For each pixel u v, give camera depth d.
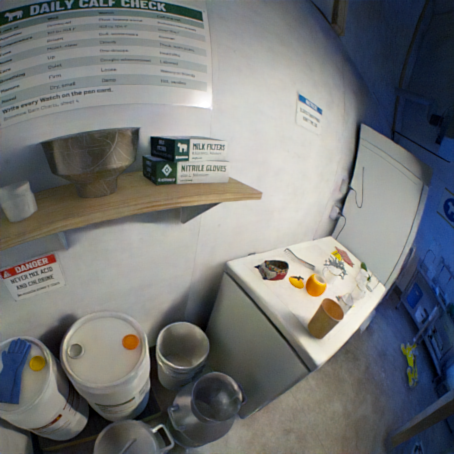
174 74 0.402
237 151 0.673
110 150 0.347
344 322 0.694
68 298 0.923
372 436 0.833
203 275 1.153
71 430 1.032
